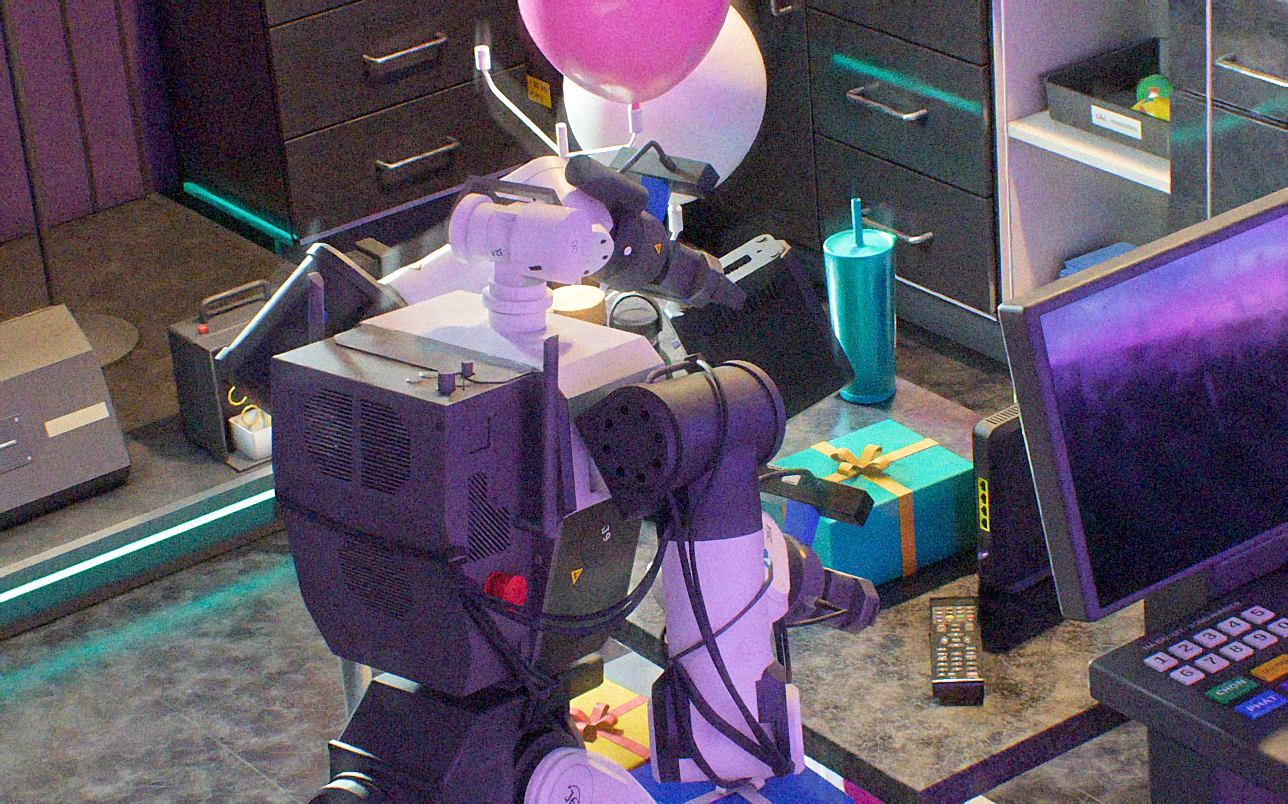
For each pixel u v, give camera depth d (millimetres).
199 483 5450
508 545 2906
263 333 3090
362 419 2859
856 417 4091
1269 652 3143
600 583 3003
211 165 6477
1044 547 3697
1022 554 3674
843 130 5924
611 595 3027
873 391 4110
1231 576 3245
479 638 2900
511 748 3028
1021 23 5574
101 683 5140
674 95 4008
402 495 2851
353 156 6309
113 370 5865
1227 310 3180
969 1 5534
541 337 2972
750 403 2861
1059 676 3517
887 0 5706
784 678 2883
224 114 6362
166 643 5234
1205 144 5194
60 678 5163
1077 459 3093
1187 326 3154
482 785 3006
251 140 6308
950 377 5854
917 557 3731
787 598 3117
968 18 5550
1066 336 3074
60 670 5185
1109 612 3133
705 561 2848
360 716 3037
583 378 2903
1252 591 3245
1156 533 3154
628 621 3694
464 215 2975
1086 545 3109
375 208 6376
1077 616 3133
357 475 2878
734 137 4064
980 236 5711
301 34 6157
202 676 5134
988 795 4671
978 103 5600
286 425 2917
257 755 4916
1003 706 3472
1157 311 3132
